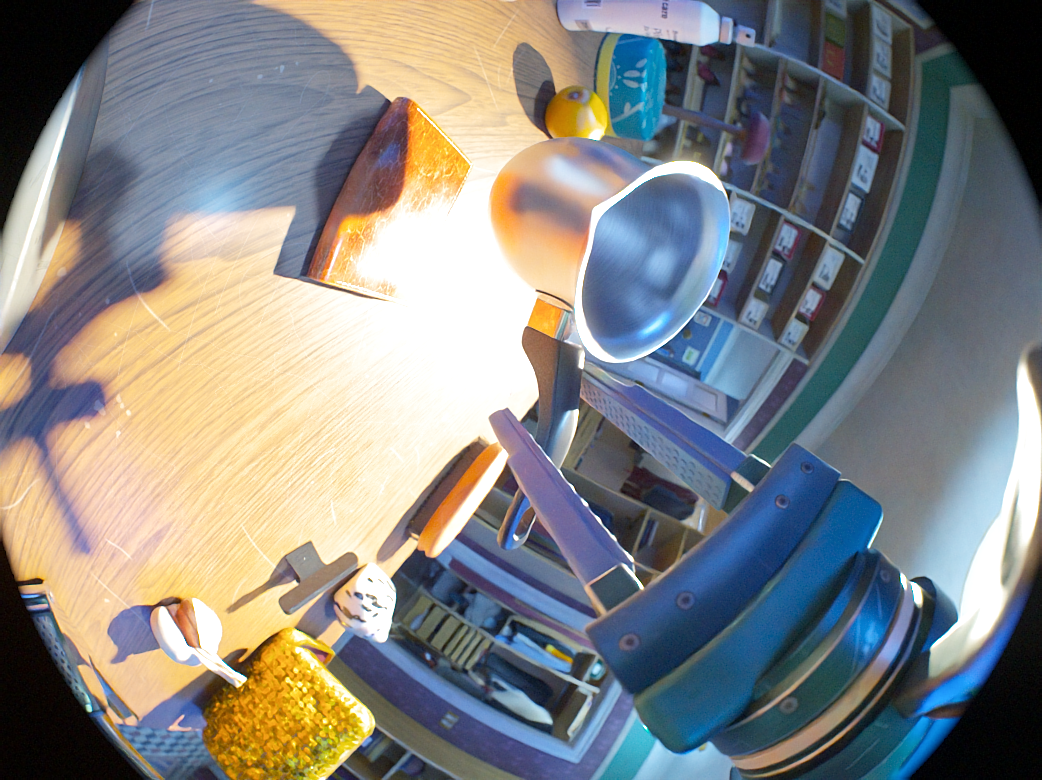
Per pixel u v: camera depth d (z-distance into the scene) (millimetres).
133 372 60
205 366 98
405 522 348
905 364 994
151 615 53
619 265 181
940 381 640
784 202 1291
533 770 1101
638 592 59
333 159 113
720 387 5970
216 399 108
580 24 161
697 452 96
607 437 3307
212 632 86
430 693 1521
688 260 138
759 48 628
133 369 60
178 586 85
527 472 113
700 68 912
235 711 79
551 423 141
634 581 67
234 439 124
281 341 137
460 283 263
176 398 85
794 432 2098
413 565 2687
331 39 66
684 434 103
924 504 570
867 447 1233
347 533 249
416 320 234
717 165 1218
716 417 2649
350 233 132
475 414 406
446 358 294
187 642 66
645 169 95
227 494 124
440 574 3076
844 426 1586
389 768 891
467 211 226
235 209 83
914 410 843
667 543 2344
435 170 157
